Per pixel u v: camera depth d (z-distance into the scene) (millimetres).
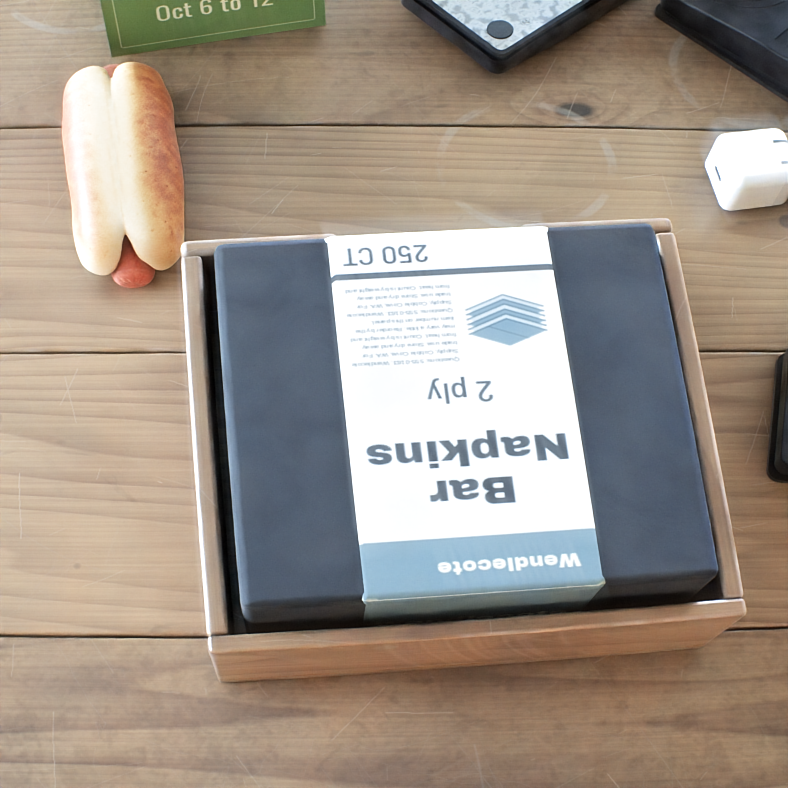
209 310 719
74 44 786
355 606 589
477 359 622
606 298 636
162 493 697
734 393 728
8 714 655
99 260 712
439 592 586
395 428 609
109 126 722
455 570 589
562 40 800
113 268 716
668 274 666
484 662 666
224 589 606
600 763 659
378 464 604
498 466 605
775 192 747
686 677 675
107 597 677
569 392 619
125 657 668
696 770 660
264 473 601
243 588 584
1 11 792
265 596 582
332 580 586
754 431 721
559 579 589
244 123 772
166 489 697
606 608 635
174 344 725
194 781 649
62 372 716
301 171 762
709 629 634
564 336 628
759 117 787
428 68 789
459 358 622
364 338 623
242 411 610
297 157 765
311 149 767
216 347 716
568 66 793
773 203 760
